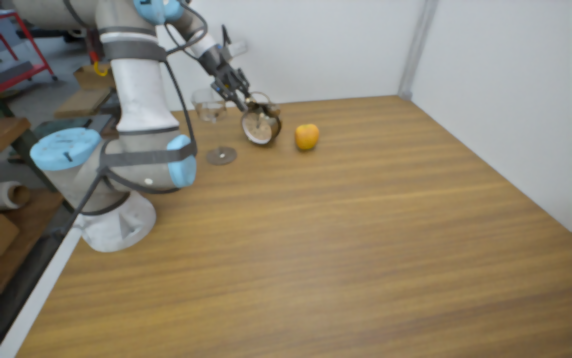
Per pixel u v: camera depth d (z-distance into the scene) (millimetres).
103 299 410
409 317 387
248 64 843
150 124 376
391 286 424
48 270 451
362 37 843
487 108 655
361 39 846
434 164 669
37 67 3355
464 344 360
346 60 884
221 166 667
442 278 434
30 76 3204
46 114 2825
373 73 931
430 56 837
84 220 442
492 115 644
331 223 524
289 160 685
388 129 804
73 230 517
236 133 790
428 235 500
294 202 569
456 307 398
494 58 623
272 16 763
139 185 404
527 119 563
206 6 722
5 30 6077
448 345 360
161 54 387
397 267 449
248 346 360
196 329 376
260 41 803
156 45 375
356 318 387
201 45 615
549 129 523
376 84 962
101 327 379
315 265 453
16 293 974
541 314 390
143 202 506
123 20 336
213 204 565
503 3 587
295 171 650
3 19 7146
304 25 793
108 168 383
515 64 575
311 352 354
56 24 349
